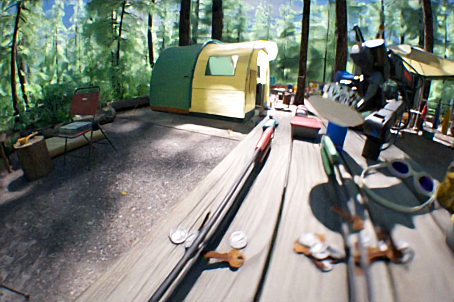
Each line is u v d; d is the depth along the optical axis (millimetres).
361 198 254
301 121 593
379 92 253
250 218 219
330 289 106
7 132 1942
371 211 208
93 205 939
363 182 279
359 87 301
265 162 388
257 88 5285
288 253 159
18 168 1005
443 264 70
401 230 153
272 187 293
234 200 236
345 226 173
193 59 3706
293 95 12374
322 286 112
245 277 132
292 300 103
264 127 616
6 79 2971
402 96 397
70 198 928
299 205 243
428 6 2518
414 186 247
